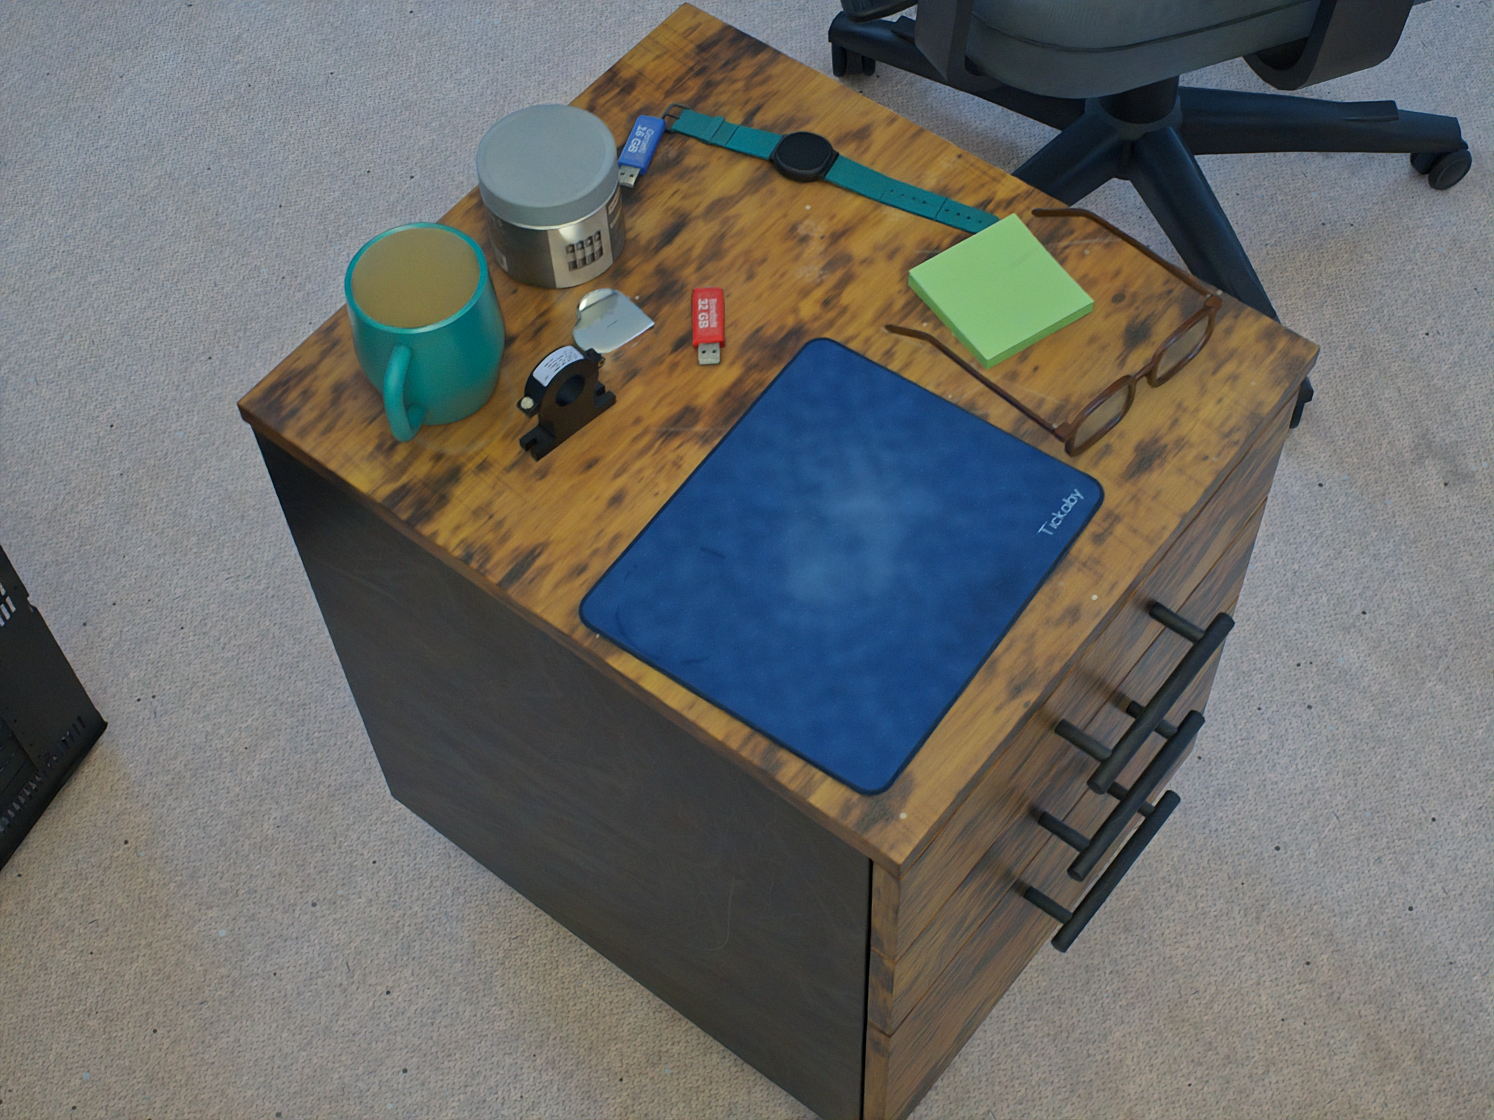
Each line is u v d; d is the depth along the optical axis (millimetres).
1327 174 2091
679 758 1200
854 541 1187
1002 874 1326
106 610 1867
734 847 1246
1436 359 1968
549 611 1172
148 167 2144
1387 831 1720
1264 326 1261
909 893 1152
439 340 1168
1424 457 1911
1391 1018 1636
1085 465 1212
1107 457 1215
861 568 1177
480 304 1175
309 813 1758
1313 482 1900
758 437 1225
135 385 1997
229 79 2205
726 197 1325
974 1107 1612
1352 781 1744
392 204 2104
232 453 1952
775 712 1132
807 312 1276
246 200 2114
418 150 2141
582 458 1225
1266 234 2052
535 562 1189
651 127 1344
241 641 1846
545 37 2220
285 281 2057
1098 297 1276
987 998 1522
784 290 1285
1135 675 1331
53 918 1713
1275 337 1256
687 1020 1655
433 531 1202
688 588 1174
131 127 2175
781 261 1297
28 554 1900
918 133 1349
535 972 1680
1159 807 1446
